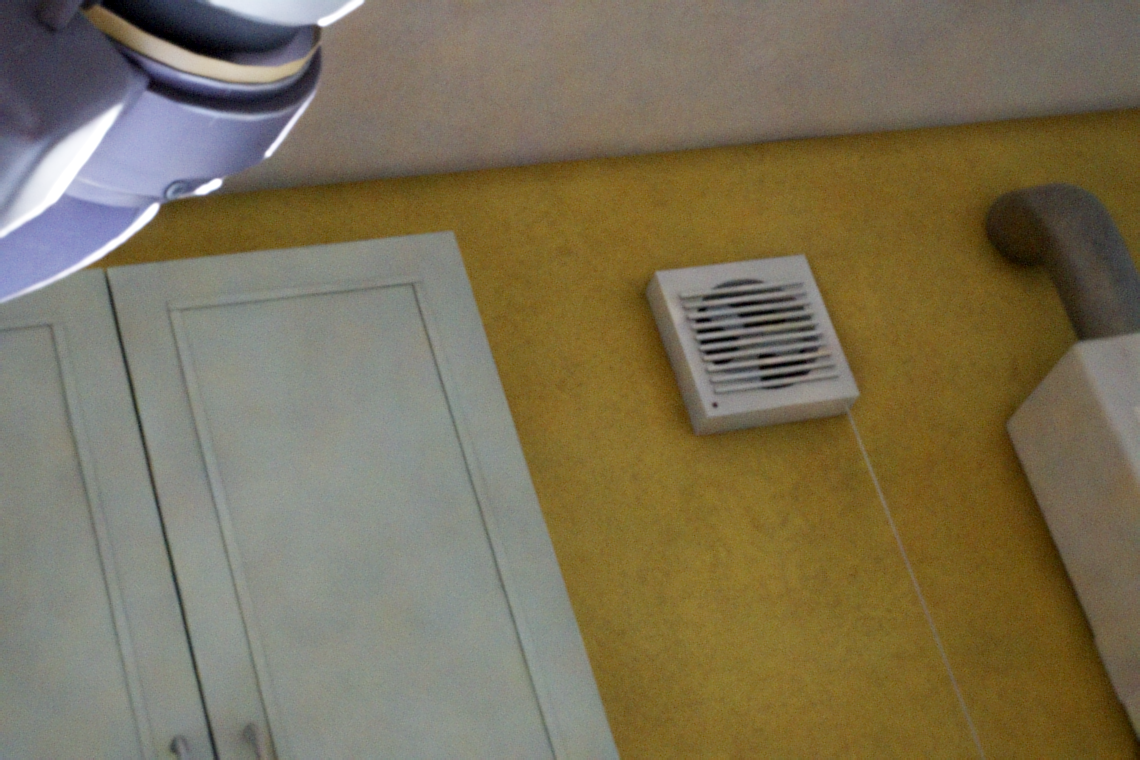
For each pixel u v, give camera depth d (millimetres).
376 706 2186
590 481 2763
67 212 308
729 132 3078
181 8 289
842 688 2702
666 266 2969
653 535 2746
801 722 2663
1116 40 3167
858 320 3006
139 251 2767
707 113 3018
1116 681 2794
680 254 2986
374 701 2188
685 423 2845
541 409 2800
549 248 2934
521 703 2228
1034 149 3259
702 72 2925
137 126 292
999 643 2795
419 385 2392
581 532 2722
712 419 2808
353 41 2644
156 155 297
